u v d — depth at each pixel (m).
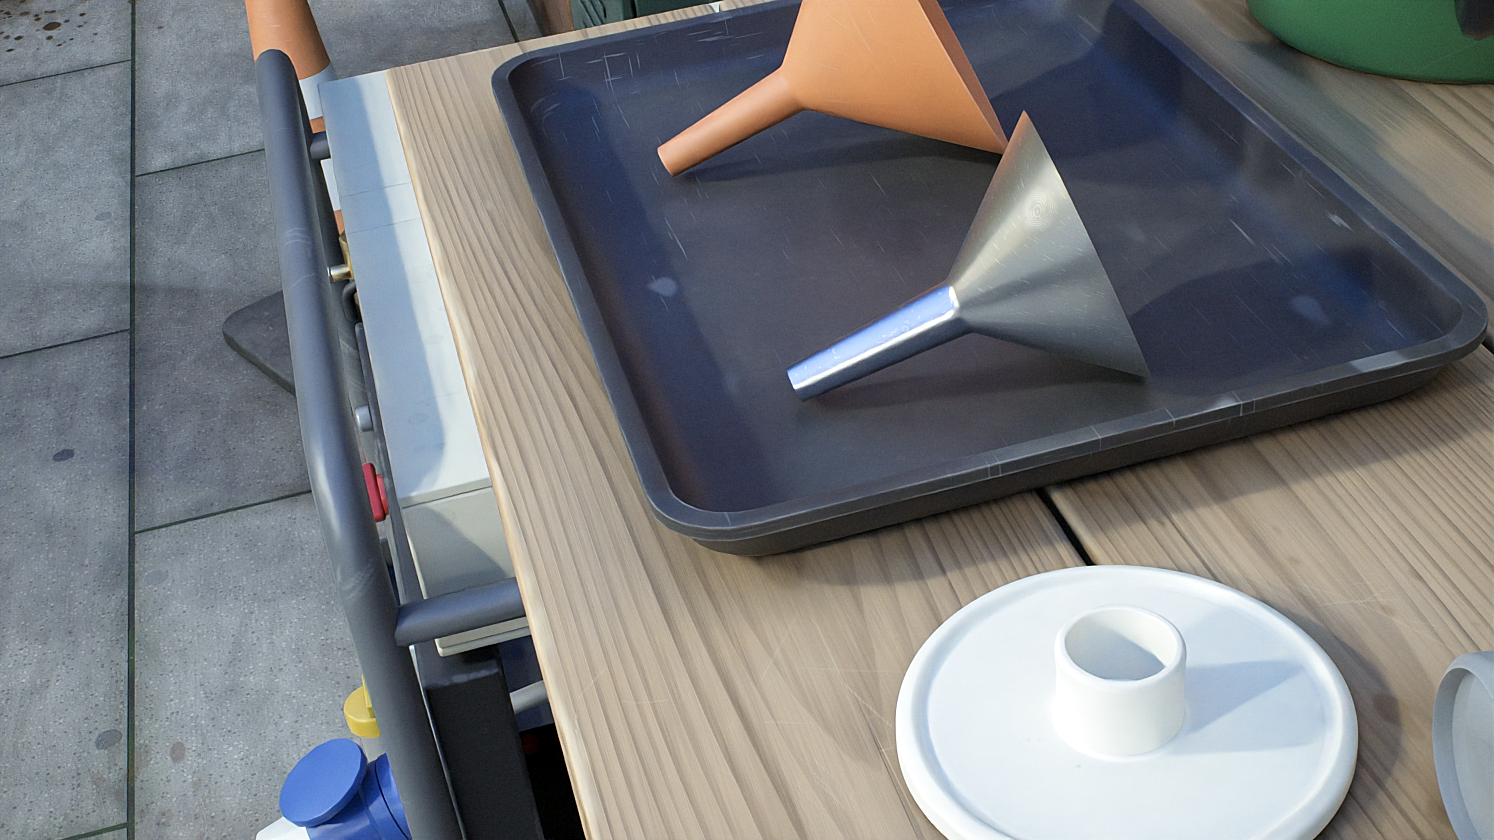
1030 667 0.441
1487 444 0.500
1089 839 0.397
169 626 1.948
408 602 1.241
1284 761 0.409
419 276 1.312
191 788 1.753
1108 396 0.529
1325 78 0.678
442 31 3.127
